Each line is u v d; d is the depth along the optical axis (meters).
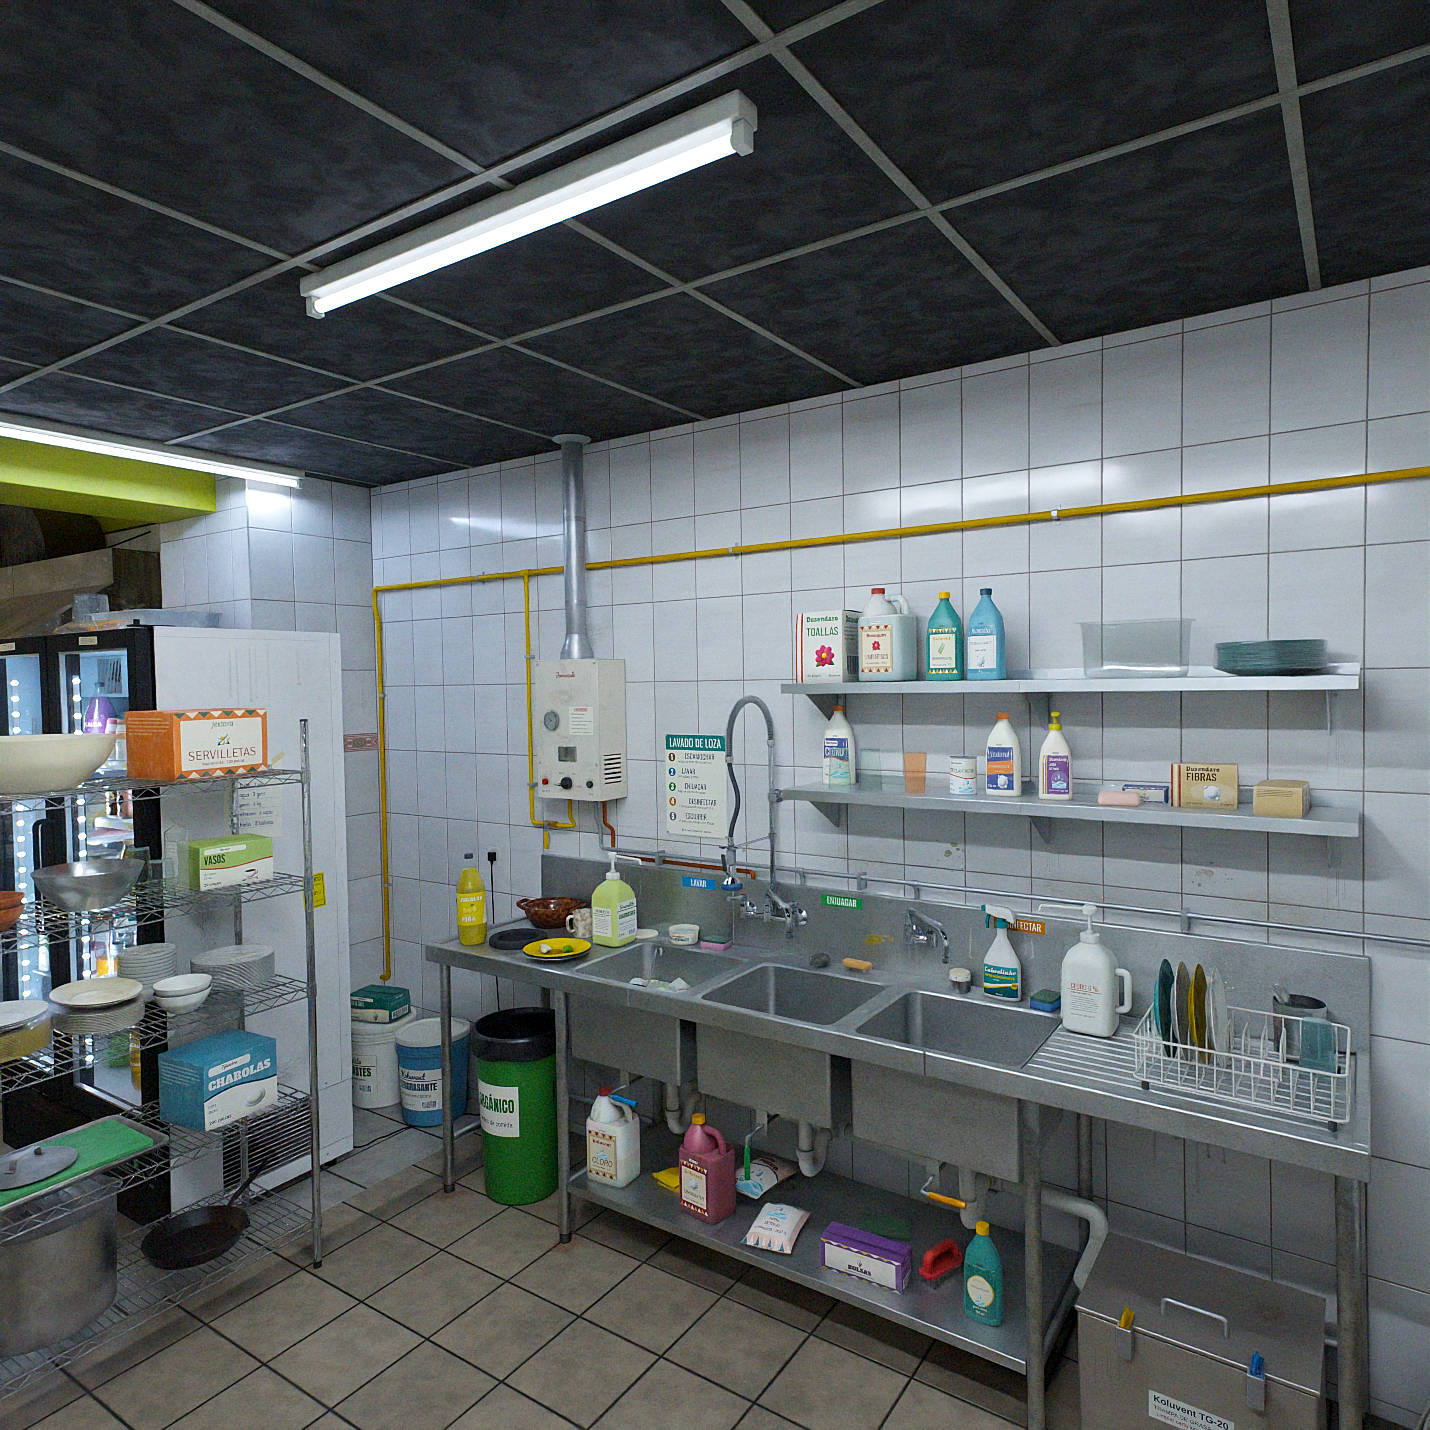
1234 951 2.496
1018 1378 2.523
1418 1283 2.337
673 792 3.546
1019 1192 2.744
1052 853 2.777
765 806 3.326
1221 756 2.523
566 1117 3.137
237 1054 2.896
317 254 2.064
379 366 2.797
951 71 1.490
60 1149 2.666
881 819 3.079
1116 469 2.641
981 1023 2.758
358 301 2.327
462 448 3.771
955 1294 2.548
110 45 1.411
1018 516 2.757
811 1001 3.073
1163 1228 2.652
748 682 3.347
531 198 1.779
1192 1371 2.161
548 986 3.090
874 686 2.778
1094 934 2.520
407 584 4.311
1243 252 2.153
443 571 4.231
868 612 2.878
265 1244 2.909
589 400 3.157
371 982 4.520
